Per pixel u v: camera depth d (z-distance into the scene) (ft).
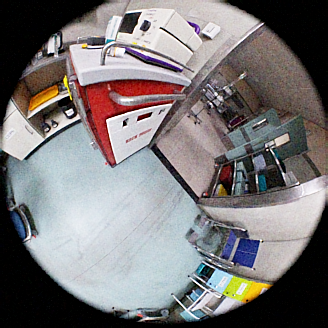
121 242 1.841
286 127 1.678
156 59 0.578
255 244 1.379
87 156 2.333
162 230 2.655
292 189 0.709
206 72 0.994
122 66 0.383
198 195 4.144
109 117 0.815
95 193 2.108
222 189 3.994
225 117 16.528
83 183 1.997
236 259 1.410
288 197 0.731
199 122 7.064
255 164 3.063
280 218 0.893
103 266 1.049
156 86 0.881
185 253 2.537
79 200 1.737
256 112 10.316
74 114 2.002
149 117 1.439
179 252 2.469
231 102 13.659
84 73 0.236
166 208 3.100
